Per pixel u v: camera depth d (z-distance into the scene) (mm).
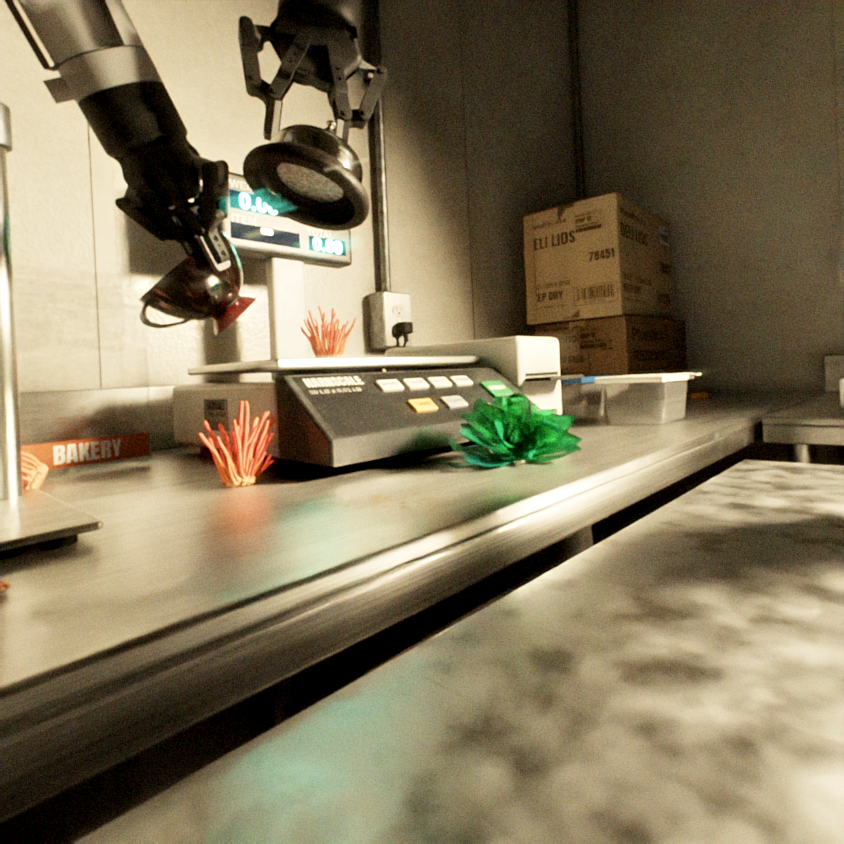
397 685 228
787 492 523
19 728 181
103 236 797
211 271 555
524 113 1654
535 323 1436
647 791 166
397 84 1259
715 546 381
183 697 218
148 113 475
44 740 185
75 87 459
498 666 239
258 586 255
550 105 1771
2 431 425
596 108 1853
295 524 363
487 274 1487
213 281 559
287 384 555
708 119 1613
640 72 1747
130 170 513
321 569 275
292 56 481
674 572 337
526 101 1665
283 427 561
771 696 209
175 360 868
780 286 1500
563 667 236
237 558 298
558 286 1386
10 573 291
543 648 253
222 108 942
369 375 642
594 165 1864
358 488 472
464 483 474
